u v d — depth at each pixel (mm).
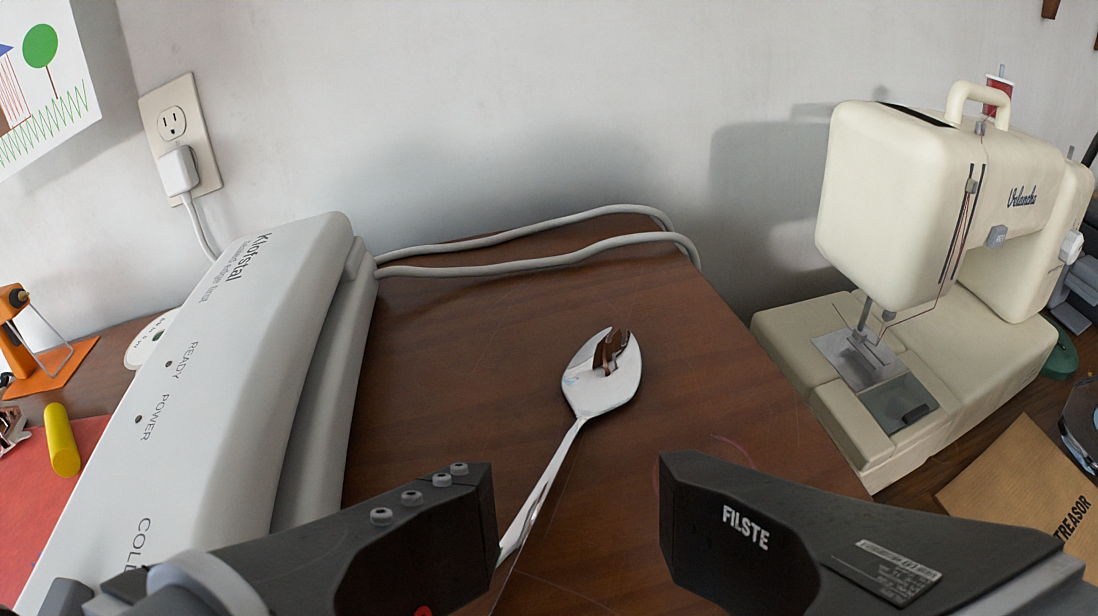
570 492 177
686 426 199
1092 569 155
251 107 288
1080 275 355
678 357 237
